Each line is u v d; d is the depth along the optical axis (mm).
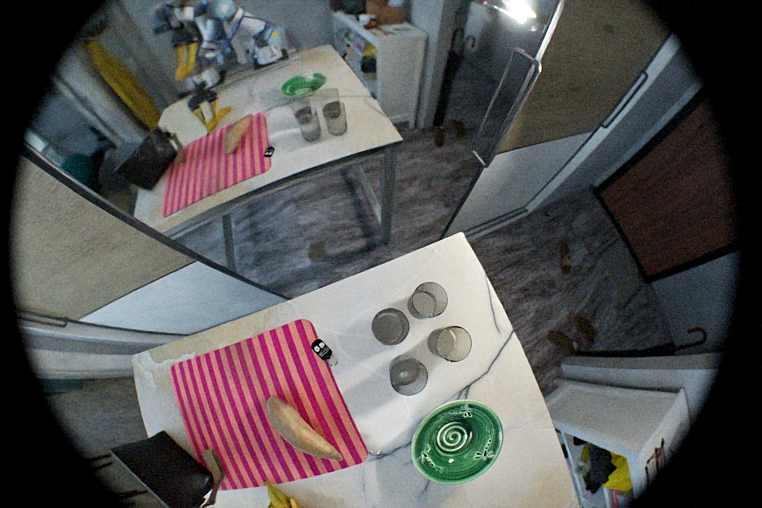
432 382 428
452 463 333
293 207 498
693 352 810
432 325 474
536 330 1252
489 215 1333
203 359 439
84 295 411
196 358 439
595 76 441
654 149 957
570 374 1020
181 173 288
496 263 1435
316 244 706
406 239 993
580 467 611
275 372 435
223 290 821
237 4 141
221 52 178
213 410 392
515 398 400
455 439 368
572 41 320
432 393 419
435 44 264
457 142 506
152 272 510
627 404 545
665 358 482
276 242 599
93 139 160
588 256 1427
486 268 1424
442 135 466
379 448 375
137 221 307
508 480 321
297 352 453
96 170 192
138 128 193
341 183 492
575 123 671
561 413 809
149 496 714
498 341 453
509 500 298
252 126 286
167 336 1008
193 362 434
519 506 286
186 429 365
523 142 683
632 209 1308
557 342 1162
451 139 489
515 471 329
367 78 289
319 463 357
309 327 474
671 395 371
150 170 251
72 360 437
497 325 467
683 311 937
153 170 255
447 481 304
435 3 205
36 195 155
